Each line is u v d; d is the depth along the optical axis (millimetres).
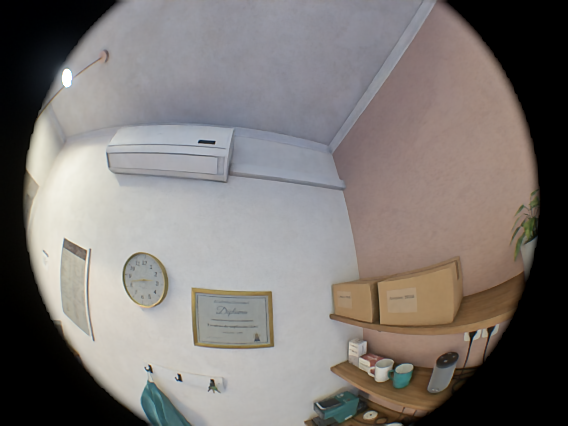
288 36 476
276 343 513
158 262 507
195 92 707
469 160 249
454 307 149
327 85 737
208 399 240
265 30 441
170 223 632
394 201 626
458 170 303
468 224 256
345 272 773
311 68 645
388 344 422
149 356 274
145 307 387
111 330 235
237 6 293
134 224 555
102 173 565
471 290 172
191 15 269
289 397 343
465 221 270
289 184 943
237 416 201
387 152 673
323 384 410
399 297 324
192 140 647
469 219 254
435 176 411
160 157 608
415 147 501
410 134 520
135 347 263
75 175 432
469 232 247
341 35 442
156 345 329
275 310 594
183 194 719
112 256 433
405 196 564
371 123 776
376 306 419
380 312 369
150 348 304
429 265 392
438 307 191
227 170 779
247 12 335
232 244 686
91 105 388
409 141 531
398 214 596
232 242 690
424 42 238
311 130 1060
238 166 846
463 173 282
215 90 726
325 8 309
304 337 554
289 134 1093
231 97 788
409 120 512
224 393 294
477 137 194
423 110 421
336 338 575
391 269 579
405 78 464
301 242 790
